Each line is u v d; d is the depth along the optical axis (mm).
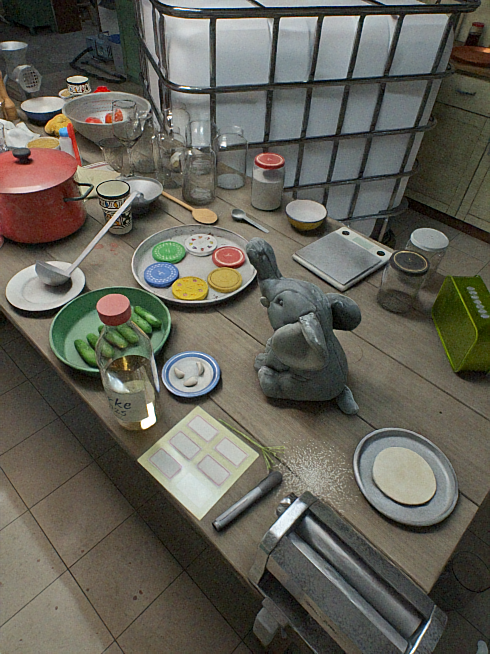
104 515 1428
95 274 1042
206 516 660
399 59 1674
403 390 840
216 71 1506
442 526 664
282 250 1139
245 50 1494
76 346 856
